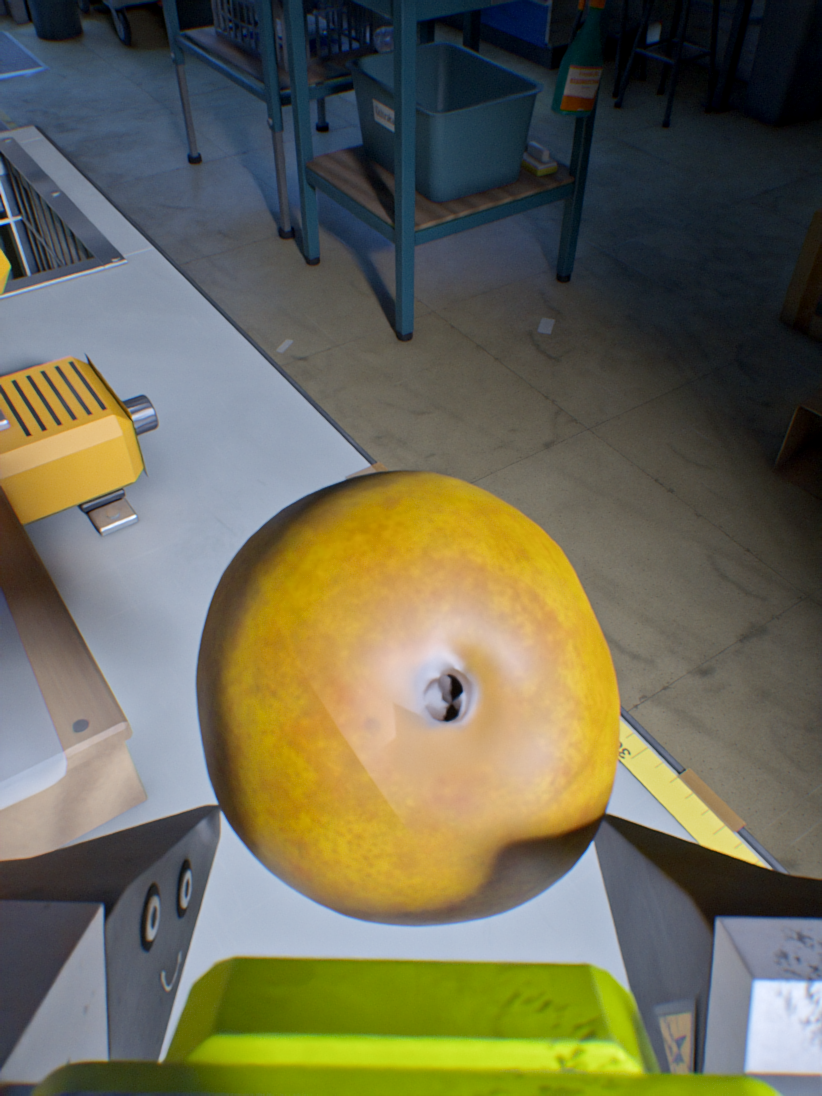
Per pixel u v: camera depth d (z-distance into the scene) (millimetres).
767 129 3220
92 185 891
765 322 2317
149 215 2737
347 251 2580
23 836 384
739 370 2166
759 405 2068
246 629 127
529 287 2439
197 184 2891
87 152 3067
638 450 1953
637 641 1583
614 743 135
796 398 2087
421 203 2151
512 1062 62
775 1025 89
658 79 3579
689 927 107
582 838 131
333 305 2372
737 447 1961
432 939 376
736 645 1577
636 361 2192
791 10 2996
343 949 373
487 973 69
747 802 1365
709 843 404
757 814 1351
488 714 122
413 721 120
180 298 737
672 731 1453
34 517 530
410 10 1730
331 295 2408
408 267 2111
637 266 2521
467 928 379
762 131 3207
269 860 134
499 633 123
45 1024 83
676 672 1536
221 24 2650
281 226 2627
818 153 3072
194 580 518
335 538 127
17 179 986
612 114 3318
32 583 427
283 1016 64
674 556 1729
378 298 2398
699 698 1498
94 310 723
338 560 124
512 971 69
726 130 3212
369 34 2571
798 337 2268
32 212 1016
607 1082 61
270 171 2962
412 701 120
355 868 124
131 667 474
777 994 88
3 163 964
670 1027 113
